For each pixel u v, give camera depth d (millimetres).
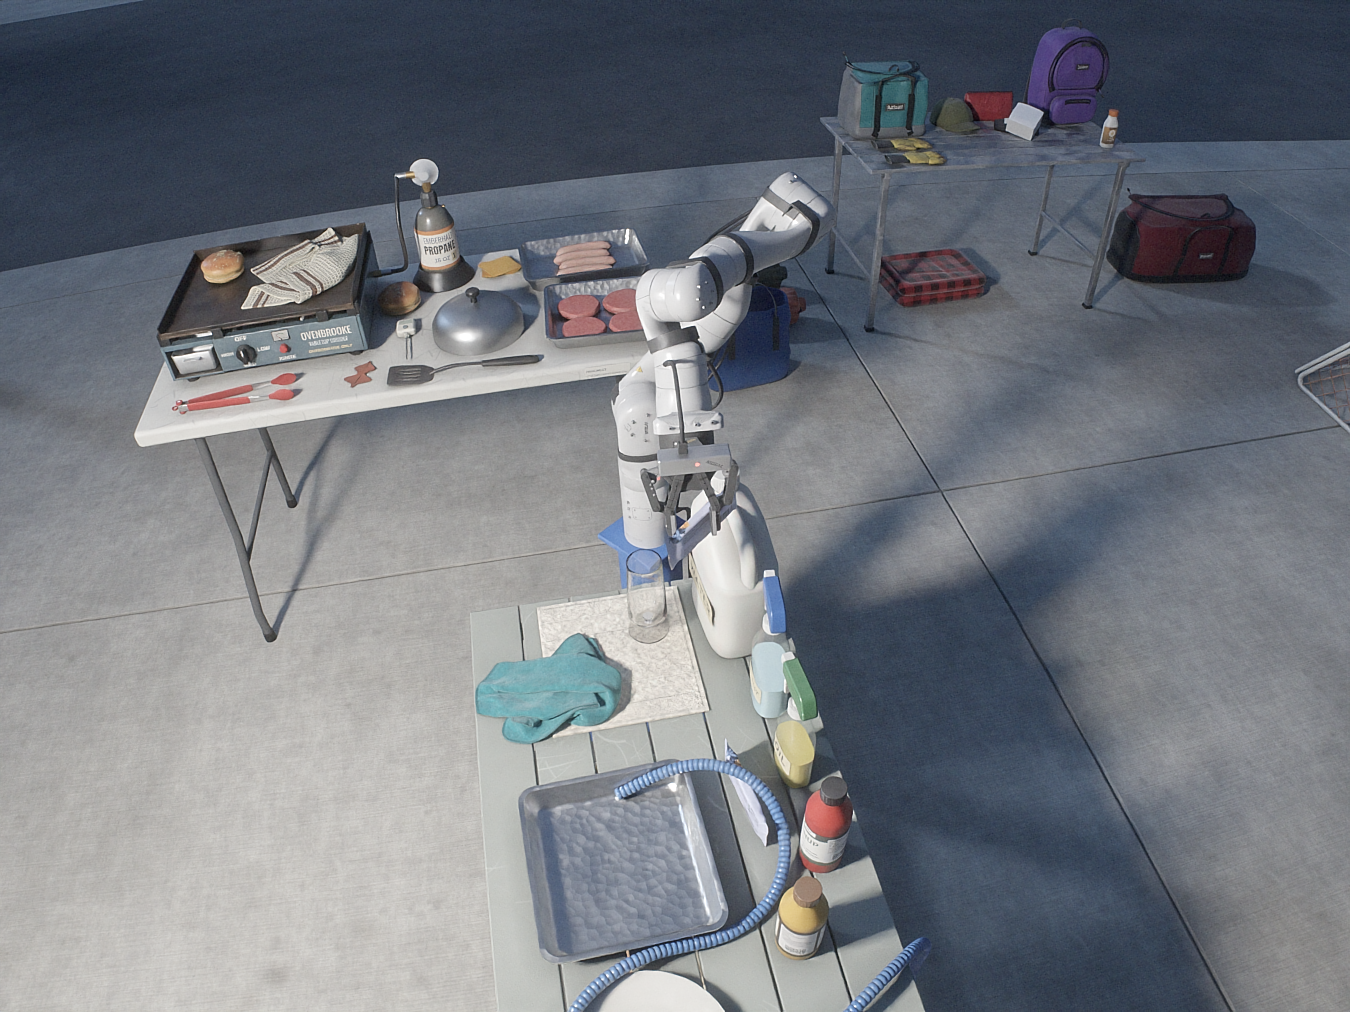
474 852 1911
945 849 1887
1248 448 2867
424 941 1758
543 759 1384
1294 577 2427
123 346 3533
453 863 1891
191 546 2634
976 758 2053
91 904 1788
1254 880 1773
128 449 3005
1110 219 3271
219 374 1995
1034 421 2990
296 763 2076
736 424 3006
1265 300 3613
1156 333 3403
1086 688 2183
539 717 1414
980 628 2342
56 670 2277
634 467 1583
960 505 2693
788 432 2969
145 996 1646
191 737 2125
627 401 1516
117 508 2773
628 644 1546
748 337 3019
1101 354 3291
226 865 1873
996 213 4205
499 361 1958
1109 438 2917
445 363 1988
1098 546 2549
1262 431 2935
